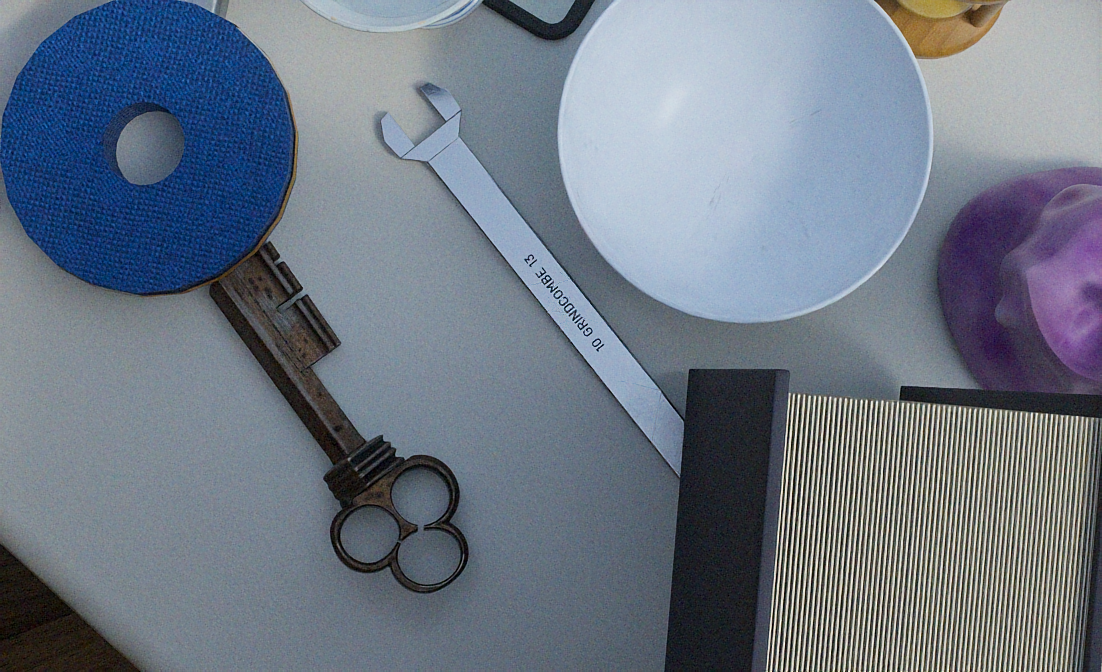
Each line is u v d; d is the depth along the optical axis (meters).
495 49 0.853
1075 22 0.854
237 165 0.827
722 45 0.835
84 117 0.827
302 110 0.852
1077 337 0.746
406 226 0.851
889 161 0.818
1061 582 0.529
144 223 0.826
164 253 0.826
